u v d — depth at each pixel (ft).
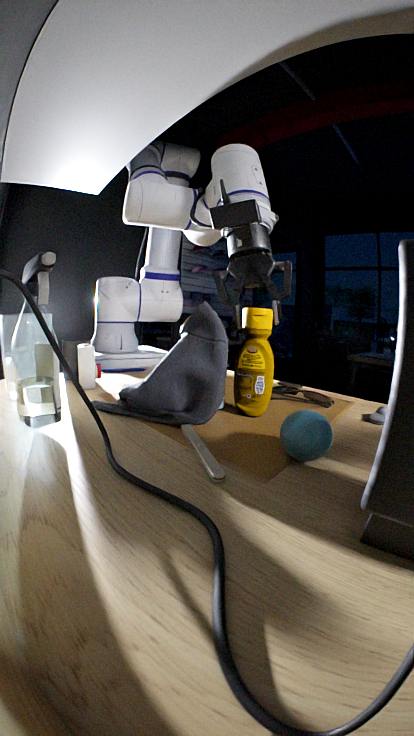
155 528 0.550
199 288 8.993
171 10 0.255
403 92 2.748
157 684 0.168
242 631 0.281
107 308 2.947
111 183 6.078
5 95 0.410
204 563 0.449
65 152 1.241
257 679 0.180
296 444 0.838
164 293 3.142
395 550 0.392
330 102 4.587
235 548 0.496
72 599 0.305
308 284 14.890
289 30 0.330
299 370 15.457
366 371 11.983
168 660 0.218
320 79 3.933
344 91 4.075
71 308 6.184
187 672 0.197
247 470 0.847
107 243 6.496
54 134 1.005
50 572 0.352
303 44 0.397
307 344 15.756
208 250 8.019
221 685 0.172
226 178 1.235
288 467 0.864
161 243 2.914
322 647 0.221
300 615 0.302
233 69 0.639
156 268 3.012
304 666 0.190
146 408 1.264
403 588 0.292
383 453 0.415
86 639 0.227
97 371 1.860
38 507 0.540
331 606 0.307
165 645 0.247
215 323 1.264
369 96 3.605
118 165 1.550
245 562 0.452
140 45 0.453
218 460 0.913
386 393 12.661
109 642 0.234
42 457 0.796
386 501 0.402
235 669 0.194
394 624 0.216
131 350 3.133
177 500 0.638
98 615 0.285
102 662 0.190
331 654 0.201
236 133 7.511
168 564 0.440
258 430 1.204
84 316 6.478
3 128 0.695
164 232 2.863
